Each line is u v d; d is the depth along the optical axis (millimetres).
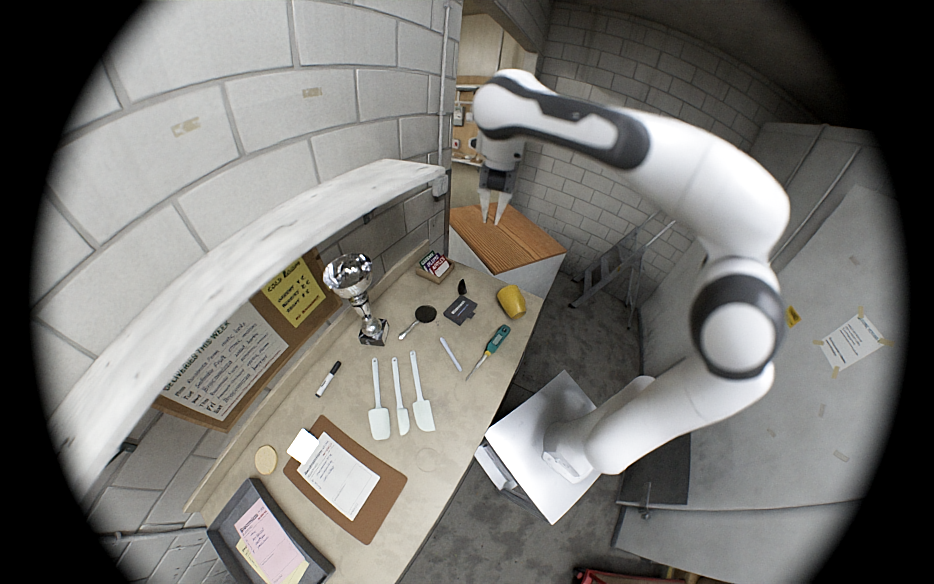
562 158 1629
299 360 535
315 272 494
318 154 362
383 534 322
